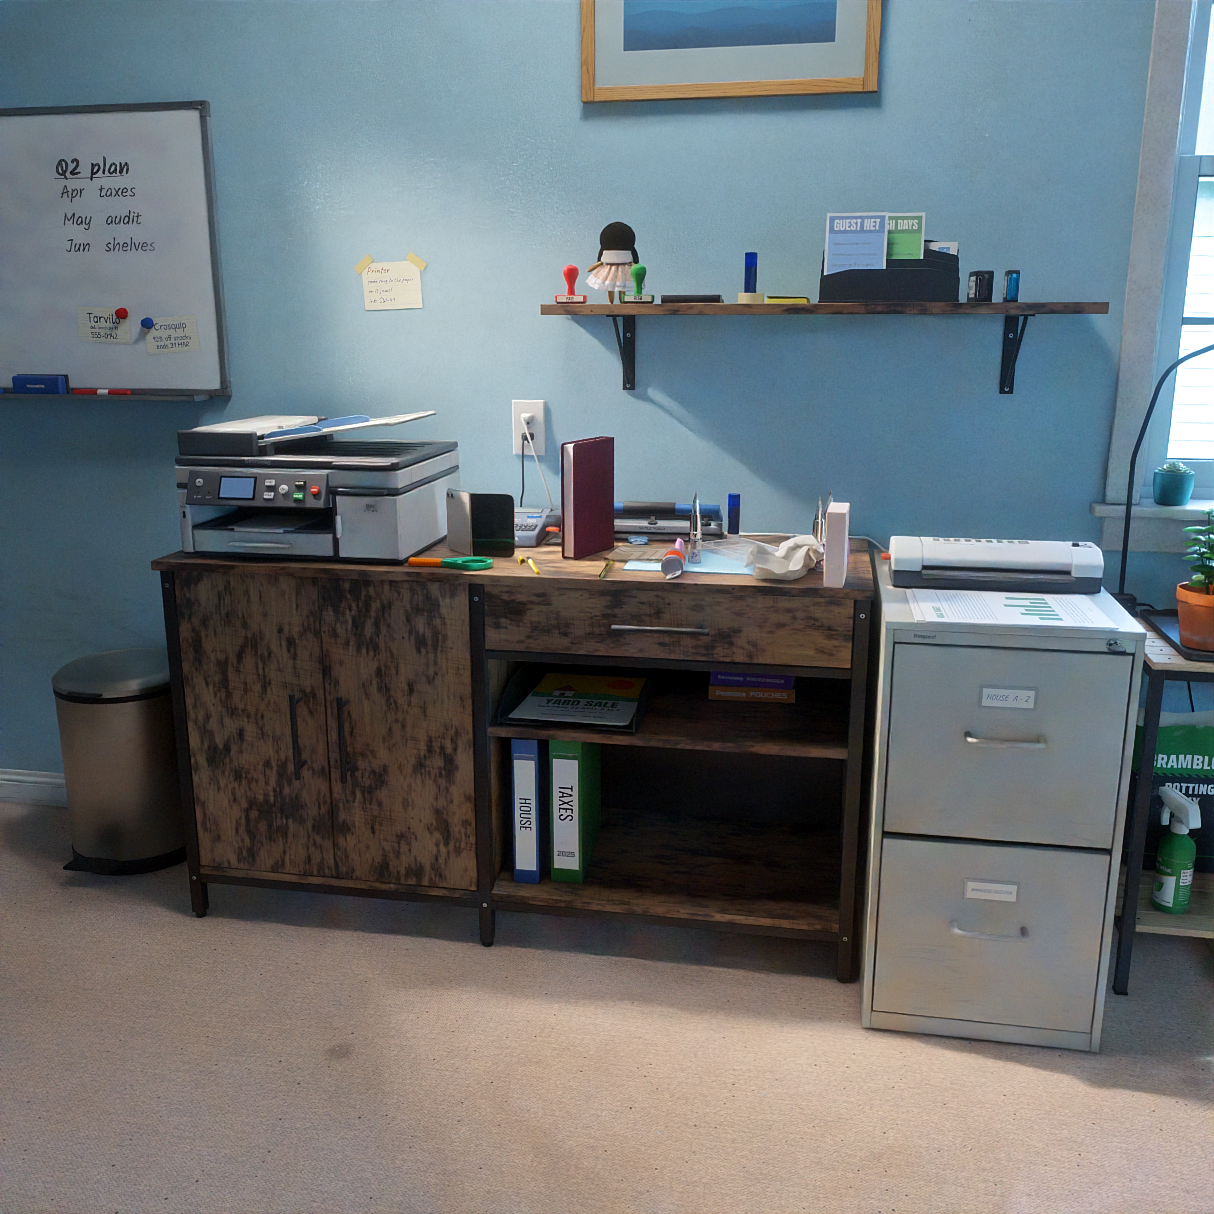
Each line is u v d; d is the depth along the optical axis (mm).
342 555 2131
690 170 2284
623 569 2081
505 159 2345
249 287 2509
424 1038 1973
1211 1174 1658
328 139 2403
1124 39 2093
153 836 2545
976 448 2307
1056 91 2132
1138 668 1766
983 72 2148
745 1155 1698
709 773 2543
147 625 2753
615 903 2185
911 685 1835
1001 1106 1801
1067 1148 1710
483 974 2164
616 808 2604
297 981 2142
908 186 2217
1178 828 2066
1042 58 2124
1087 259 2189
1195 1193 1622
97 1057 1925
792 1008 2056
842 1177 1654
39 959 2217
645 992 2105
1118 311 2200
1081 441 2267
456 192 2379
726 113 2247
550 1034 1983
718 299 2152
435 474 2282
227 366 2549
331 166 2415
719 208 2291
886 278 2115
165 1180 1651
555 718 2147
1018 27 2120
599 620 2057
